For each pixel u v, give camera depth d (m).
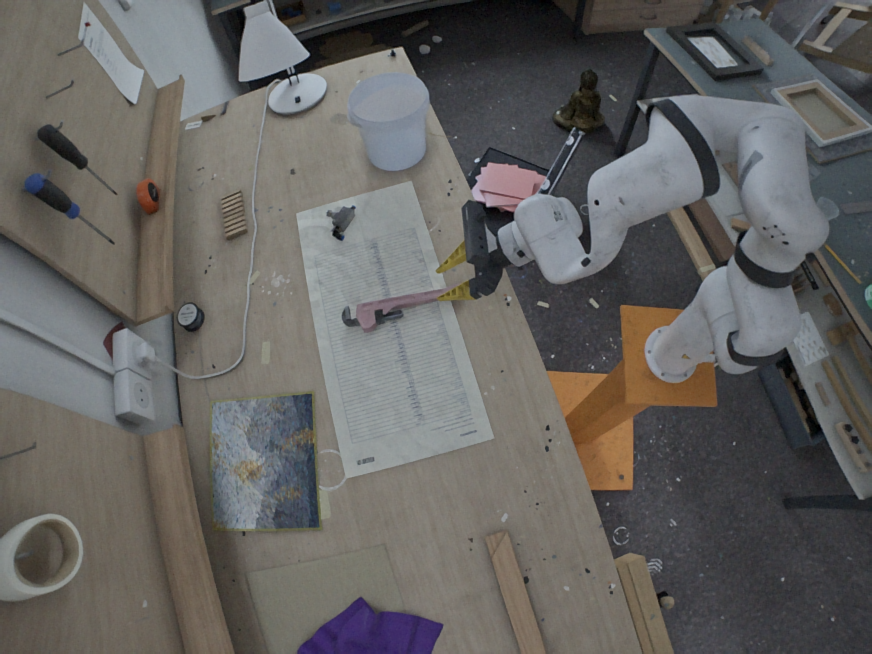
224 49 2.184
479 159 2.172
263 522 0.859
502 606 0.776
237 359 0.999
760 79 1.415
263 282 1.068
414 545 0.833
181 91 1.116
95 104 0.784
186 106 1.457
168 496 0.700
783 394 1.628
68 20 0.745
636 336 0.940
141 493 0.674
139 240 0.912
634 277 1.999
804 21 2.760
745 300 0.543
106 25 0.879
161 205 0.944
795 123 0.398
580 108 2.191
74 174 0.683
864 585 1.413
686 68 1.439
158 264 0.881
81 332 0.672
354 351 0.987
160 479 0.711
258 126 1.280
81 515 0.507
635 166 0.483
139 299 0.853
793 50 1.479
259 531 0.855
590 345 1.896
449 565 0.815
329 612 0.787
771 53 1.477
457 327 0.992
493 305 1.007
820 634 1.364
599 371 1.852
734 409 1.737
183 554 0.660
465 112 2.441
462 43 2.709
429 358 0.970
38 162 0.589
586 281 2.006
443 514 0.853
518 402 0.925
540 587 0.785
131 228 0.887
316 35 2.870
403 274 1.048
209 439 0.933
